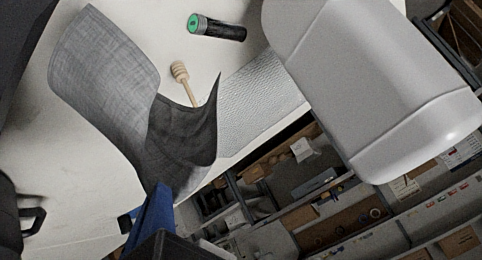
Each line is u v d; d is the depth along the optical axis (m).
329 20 0.217
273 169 3.848
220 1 0.310
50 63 0.189
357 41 0.200
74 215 0.666
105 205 0.702
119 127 0.169
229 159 0.834
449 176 2.660
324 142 3.472
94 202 0.652
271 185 3.844
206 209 4.007
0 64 0.123
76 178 0.511
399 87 0.181
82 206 0.640
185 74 0.356
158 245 0.079
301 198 2.709
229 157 0.817
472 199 2.510
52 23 0.239
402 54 0.185
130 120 0.166
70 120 0.366
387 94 0.189
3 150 0.348
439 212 2.680
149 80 0.174
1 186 0.357
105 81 0.171
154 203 0.159
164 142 0.230
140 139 0.166
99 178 0.555
